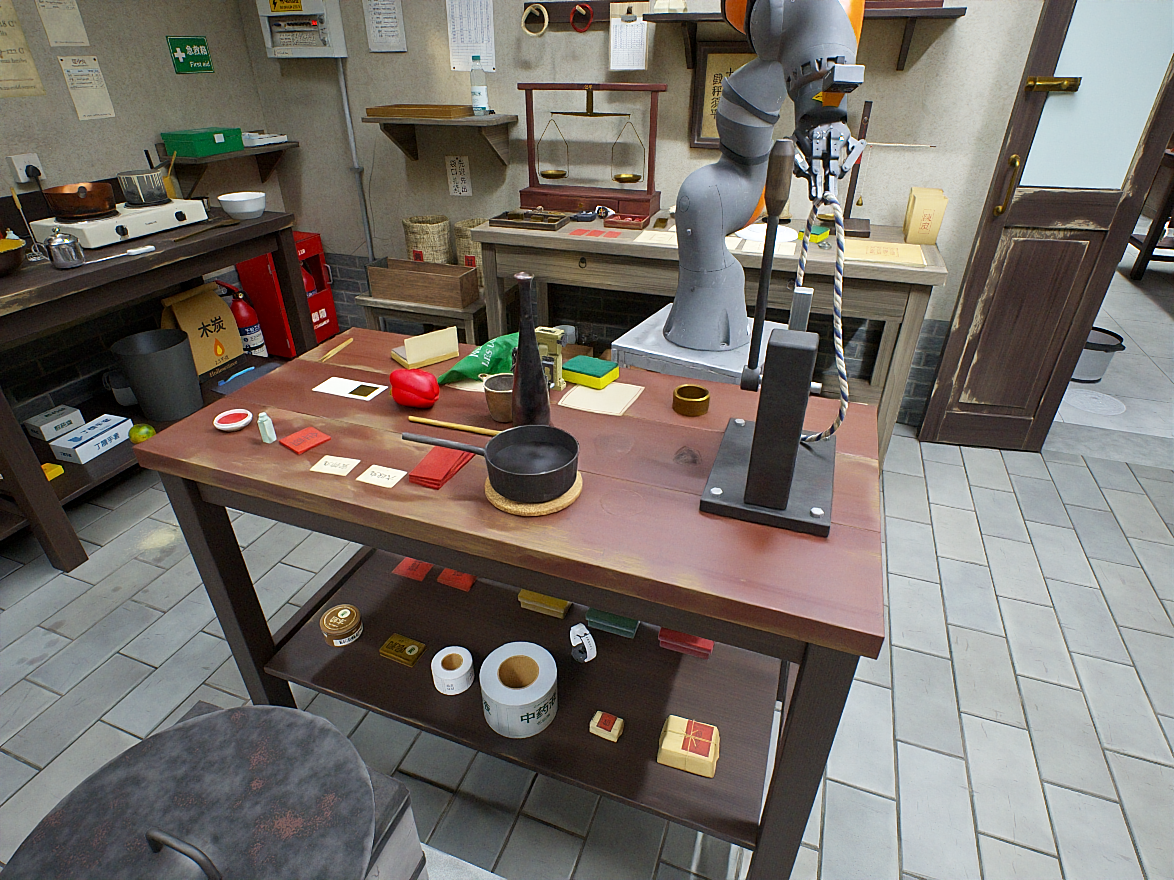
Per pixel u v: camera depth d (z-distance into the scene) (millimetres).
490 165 2856
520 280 961
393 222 3173
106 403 2528
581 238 2250
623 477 1016
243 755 748
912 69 2166
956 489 2347
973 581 1938
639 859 1272
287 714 795
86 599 1887
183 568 2001
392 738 1500
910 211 2167
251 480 1022
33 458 1832
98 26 2390
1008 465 2482
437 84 2765
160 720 1542
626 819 1339
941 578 1952
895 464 2491
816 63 935
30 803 1367
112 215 2146
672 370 1677
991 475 2424
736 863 1265
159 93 2649
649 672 1369
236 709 801
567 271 2350
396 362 1399
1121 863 1257
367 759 1455
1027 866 1254
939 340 2546
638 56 2386
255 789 713
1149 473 2430
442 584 1599
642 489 987
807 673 823
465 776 1423
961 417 2539
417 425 1161
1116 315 3898
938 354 2573
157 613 1839
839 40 928
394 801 715
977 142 2198
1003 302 2304
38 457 2187
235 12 2904
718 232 1561
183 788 714
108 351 2641
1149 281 4481
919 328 2017
